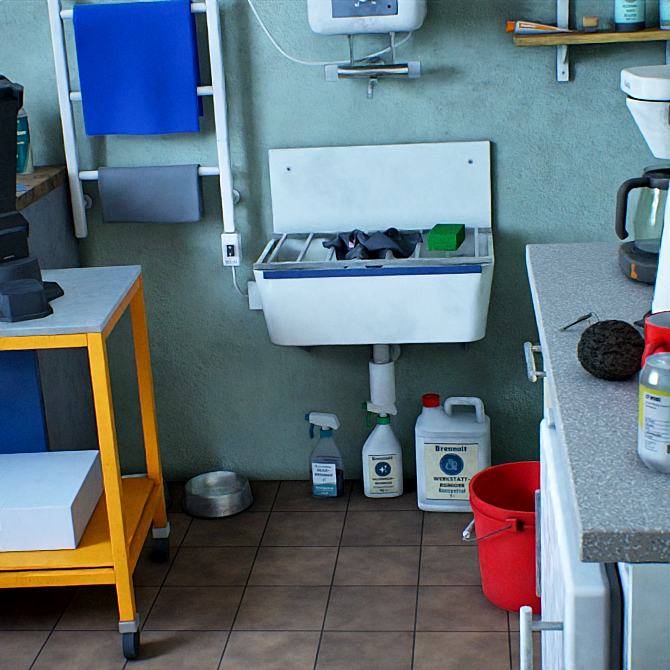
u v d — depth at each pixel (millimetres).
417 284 2933
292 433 3507
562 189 3233
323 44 3182
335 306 2975
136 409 3530
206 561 3111
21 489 2785
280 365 3450
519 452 3460
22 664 2706
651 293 1970
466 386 3419
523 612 1333
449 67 3168
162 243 3378
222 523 3309
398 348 3387
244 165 3293
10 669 2690
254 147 3277
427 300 2948
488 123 3201
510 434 3447
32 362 3046
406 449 3489
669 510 1248
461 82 3177
